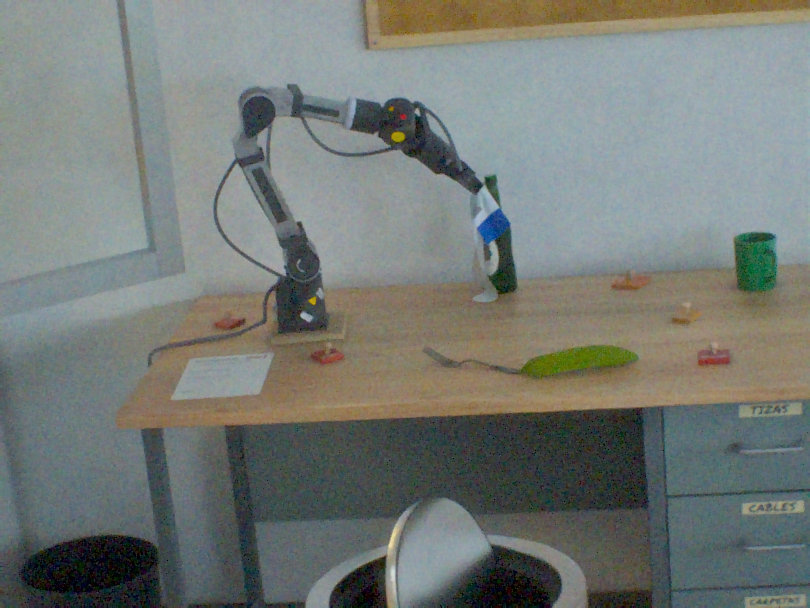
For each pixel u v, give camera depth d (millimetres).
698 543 3150
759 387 3016
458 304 3577
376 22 3573
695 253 3647
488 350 3308
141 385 3301
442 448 3758
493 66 3588
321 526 3913
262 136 3684
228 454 3810
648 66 3552
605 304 3494
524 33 3545
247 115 3336
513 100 3603
